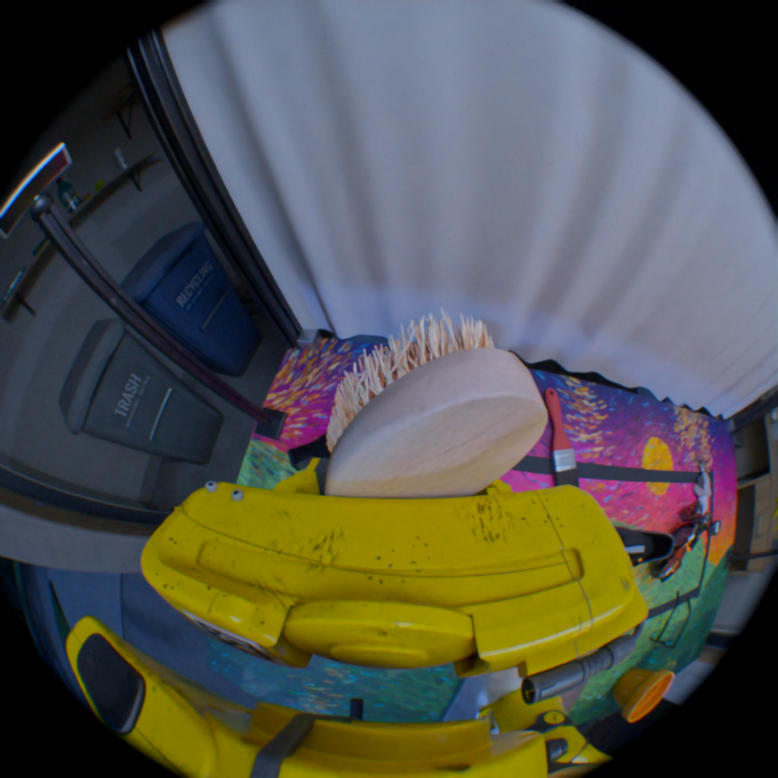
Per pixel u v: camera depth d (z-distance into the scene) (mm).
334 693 236
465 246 302
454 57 73
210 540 76
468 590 61
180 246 745
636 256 190
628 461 352
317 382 521
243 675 246
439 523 88
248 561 71
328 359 542
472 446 72
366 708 214
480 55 63
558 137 115
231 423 1360
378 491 104
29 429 321
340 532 86
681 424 342
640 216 144
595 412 411
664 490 297
